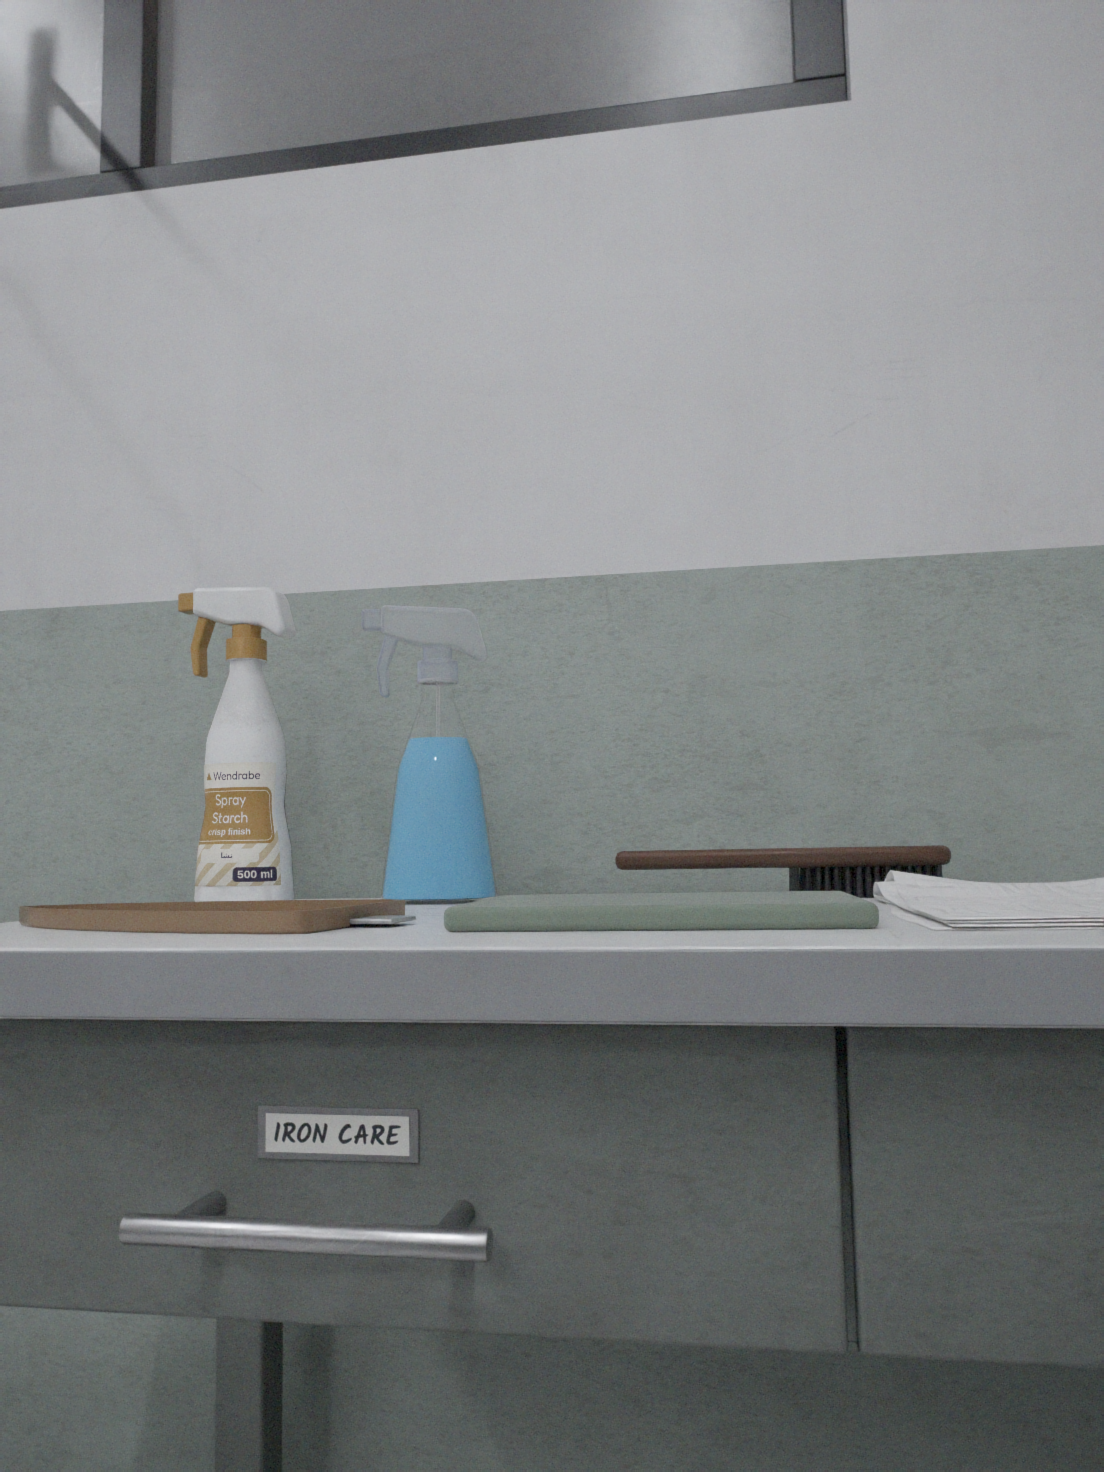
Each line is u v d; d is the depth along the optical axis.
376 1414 0.938
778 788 0.930
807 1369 0.884
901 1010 0.422
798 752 0.930
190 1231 0.447
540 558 0.984
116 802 1.032
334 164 1.088
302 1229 0.441
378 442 1.021
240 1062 0.496
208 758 0.863
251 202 1.066
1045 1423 0.851
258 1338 0.881
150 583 1.047
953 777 0.907
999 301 0.936
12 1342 1.000
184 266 1.072
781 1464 0.880
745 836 0.931
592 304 0.998
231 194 1.071
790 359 0.962
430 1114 0.479
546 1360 0.919
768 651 0.942
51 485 1.075
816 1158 0.450
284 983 0.465
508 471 0.997
